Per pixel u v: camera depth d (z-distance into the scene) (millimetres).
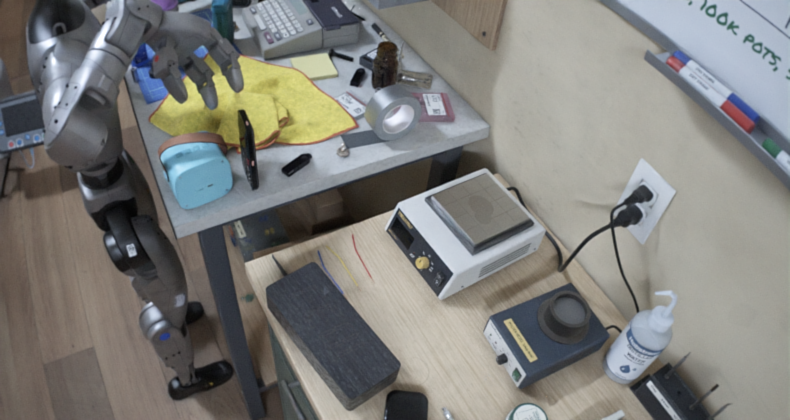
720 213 657
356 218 1841
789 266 577
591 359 802
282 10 1166
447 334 810
